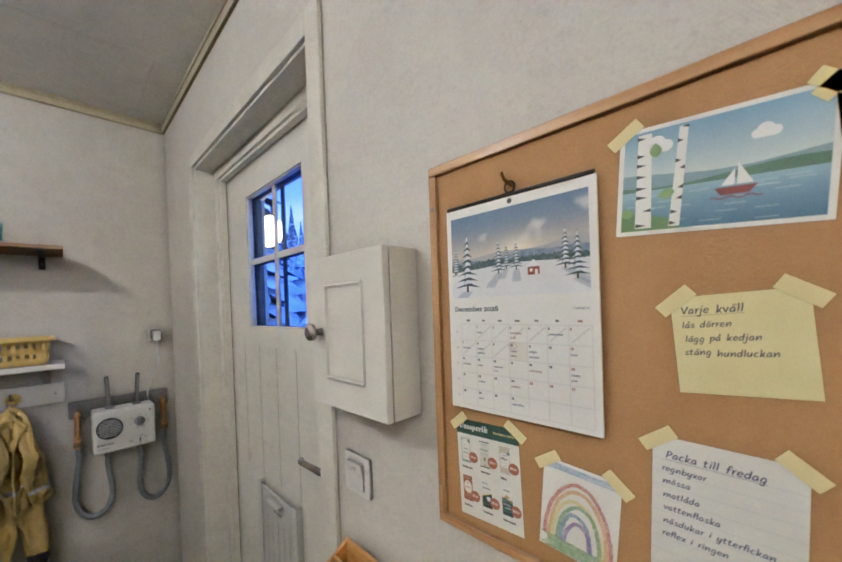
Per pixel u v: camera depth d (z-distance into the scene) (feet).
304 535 3.804
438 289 1.790
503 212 1.504
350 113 2.365
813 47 0.897
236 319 5.074
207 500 5.104
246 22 3.558
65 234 5.471
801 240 0.922
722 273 1.034
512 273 1.483
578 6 1.328
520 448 1.513
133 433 5.682
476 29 1.648
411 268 1.936
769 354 0.969
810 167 0.906
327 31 2.529
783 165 0.939
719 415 1.049
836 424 0.890
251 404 4.769
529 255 1.427
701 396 1.077
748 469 1.006
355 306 1.964
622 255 1.216
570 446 1.362
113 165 5.885
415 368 1.945
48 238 5.341
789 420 0.947
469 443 1.701
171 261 6.273
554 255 1.355
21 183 5.158
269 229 6.083
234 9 3.776
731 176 1.012
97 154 5.747
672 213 1.112
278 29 3.068
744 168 0.992
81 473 5.551
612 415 1.254
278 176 3.983
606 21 1.263
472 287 1.629
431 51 1.846
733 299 1.017
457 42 1.727
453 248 1.700
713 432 1.060
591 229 1.258
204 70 4.579
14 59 4.609
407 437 2.070
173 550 6.377
